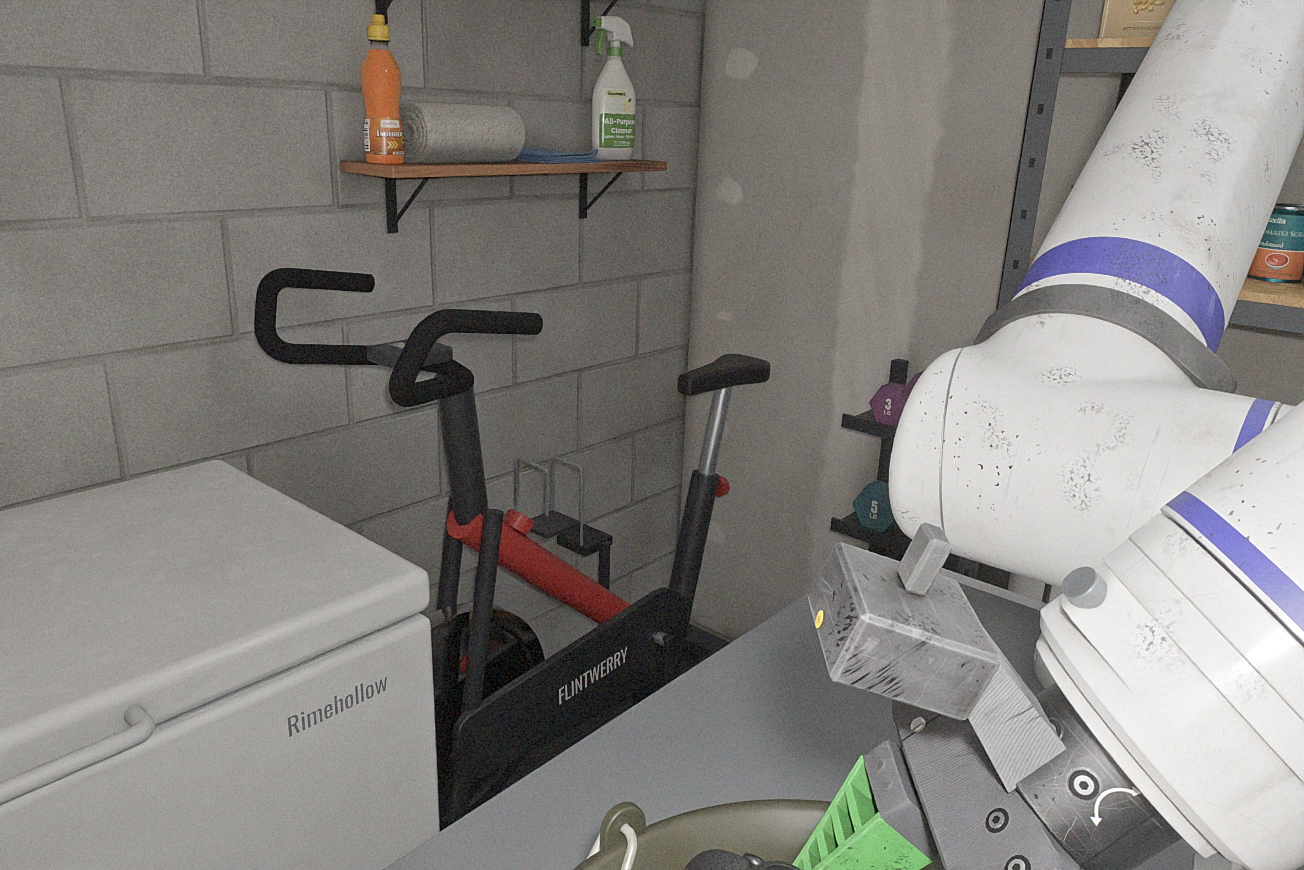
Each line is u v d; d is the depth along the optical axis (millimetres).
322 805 1137
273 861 1102
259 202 1557
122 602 1069
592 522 2403
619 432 2399
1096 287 433
